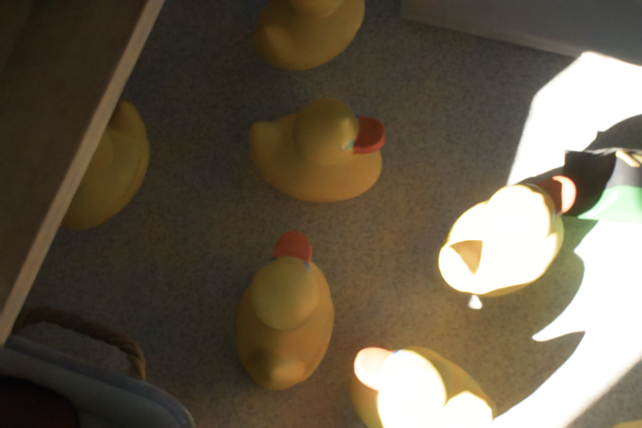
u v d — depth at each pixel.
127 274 0.767
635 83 0.825
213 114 0.813
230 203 0.787
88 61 0.412
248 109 0.814
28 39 0.415
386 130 0.809
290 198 0.789
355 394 0.704
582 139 0.808
